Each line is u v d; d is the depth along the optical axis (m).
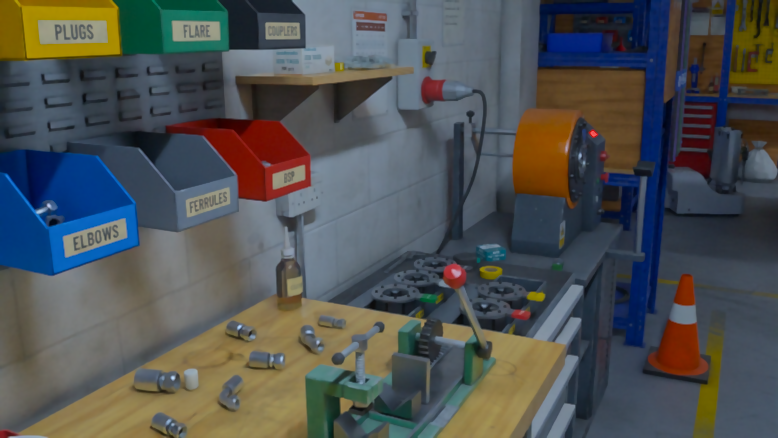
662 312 3.948
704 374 3.167
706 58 7.816
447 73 2.632
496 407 1.181
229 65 1.528
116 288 1.306
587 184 2.712
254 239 1.673
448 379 1.229
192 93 1.417
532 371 1.307
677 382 3.145
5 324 1.104
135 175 1.097
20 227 0.893
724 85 7.318
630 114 3.335
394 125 2.279
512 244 2.493
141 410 1.179
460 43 2.710
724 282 4.412
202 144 1.213
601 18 8.195
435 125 2.580
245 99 1.589
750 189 7.071
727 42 7.213
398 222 2.381
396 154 2.314
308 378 1.006
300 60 1.514
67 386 1.225
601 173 2.797
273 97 1.597
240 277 1.640
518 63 3.141
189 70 1.396
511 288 1.815
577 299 2.050
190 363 1.352
